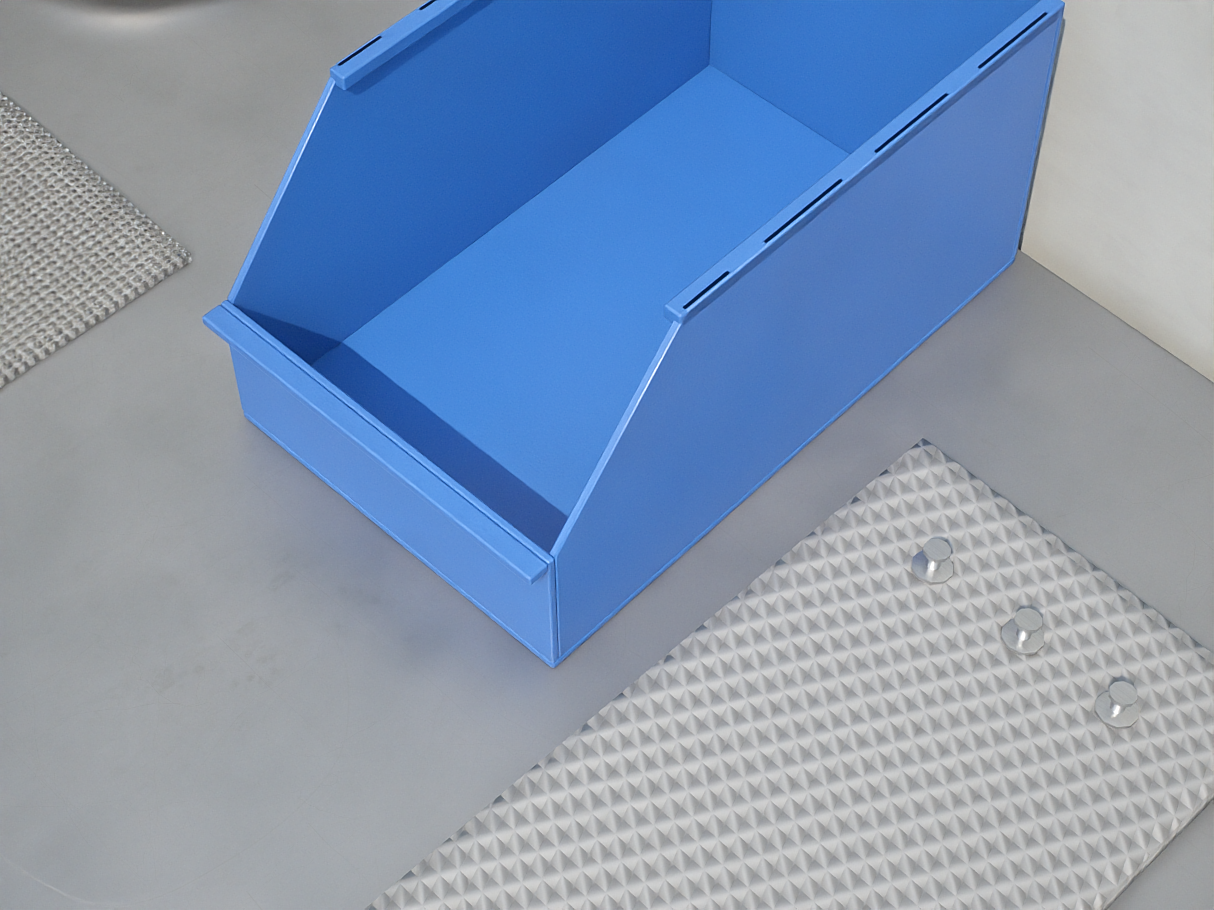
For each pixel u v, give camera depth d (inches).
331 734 29.02
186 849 28.06
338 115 29.63
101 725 29.11
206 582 30.40
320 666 29.62
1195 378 32.39
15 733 29.04
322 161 29.92
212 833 28.19
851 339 30.74
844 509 30.50
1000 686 28.86
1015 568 29.93
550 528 30.70
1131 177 31.99
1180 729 28.48
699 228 33.91
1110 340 32.81
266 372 29.57
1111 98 31.38
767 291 27.97
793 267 28.14
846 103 34.10
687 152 34.84
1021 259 33.73
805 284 28.67
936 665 29.05
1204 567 30.47
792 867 27.38
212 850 28.05
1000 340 32.81
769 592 29.72
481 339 32.66
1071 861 27.41
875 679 28.93
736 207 34.16
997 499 30.59
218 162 34.98
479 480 31.18
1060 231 33.79
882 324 31.25
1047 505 31.09
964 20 31.20
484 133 32.35
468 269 33.45
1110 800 27.89
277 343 29.75
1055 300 33.26
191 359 32.67
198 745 28.93
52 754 28.86
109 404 32.19
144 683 29.47
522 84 32.37
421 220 32.40
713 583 30.36
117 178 34.79
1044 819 27.74
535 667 29.60
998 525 30.34
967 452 31.63
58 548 30.73
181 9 37.02
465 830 27.69
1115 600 29.62
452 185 32.49
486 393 32.08
